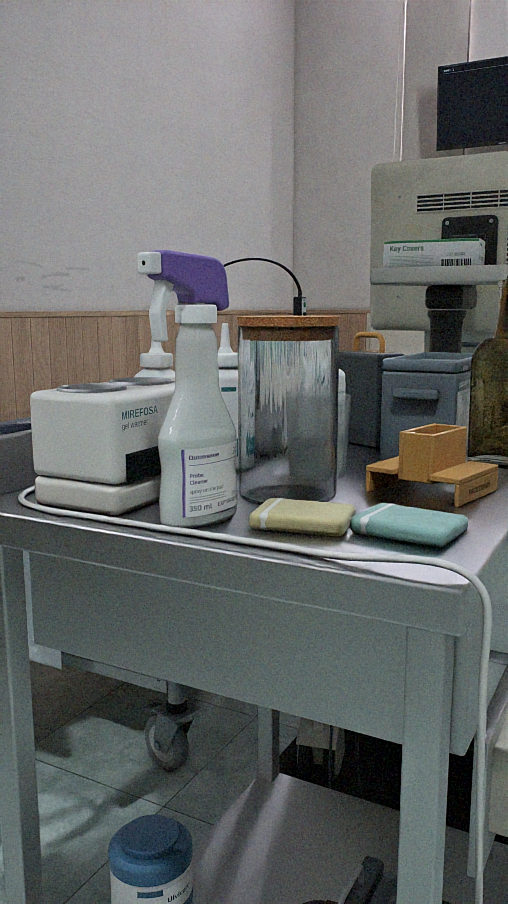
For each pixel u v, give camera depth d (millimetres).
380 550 605
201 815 1544
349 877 1143
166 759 1684
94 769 1699
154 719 1690
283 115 4714
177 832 969
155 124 3597
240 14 4174
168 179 3725
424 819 578
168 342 3828
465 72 4163
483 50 4254
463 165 1534
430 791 571
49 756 1748
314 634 633
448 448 777
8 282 2889
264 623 655
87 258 3263
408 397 909
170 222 3770
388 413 939
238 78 4213
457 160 1543
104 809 1563
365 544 621
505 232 1515
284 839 1225
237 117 4239
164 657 714
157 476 749
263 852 1196
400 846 592
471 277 1321
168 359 881
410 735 572
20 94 2861
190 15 3768
